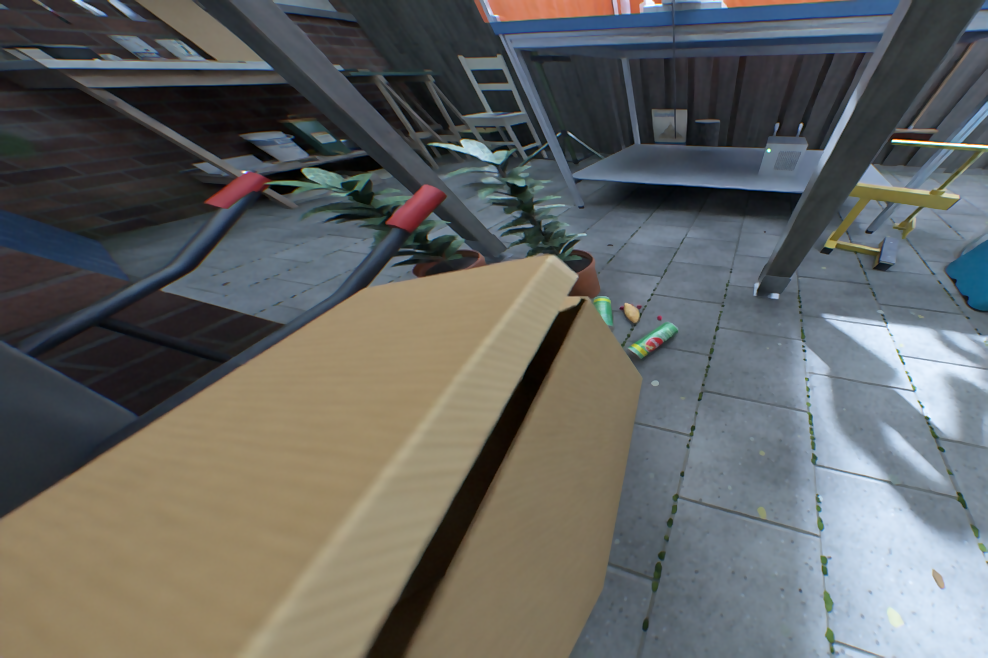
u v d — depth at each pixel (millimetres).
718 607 396
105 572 102
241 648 72
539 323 189
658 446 568
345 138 2072
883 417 609
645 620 387
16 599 102
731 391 664
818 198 551
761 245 1225
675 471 532
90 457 268
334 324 235
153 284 447
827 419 607
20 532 131
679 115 2027
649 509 486
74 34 1204
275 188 1823
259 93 1676
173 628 81
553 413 220
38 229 1108
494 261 1137
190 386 309
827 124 1948
